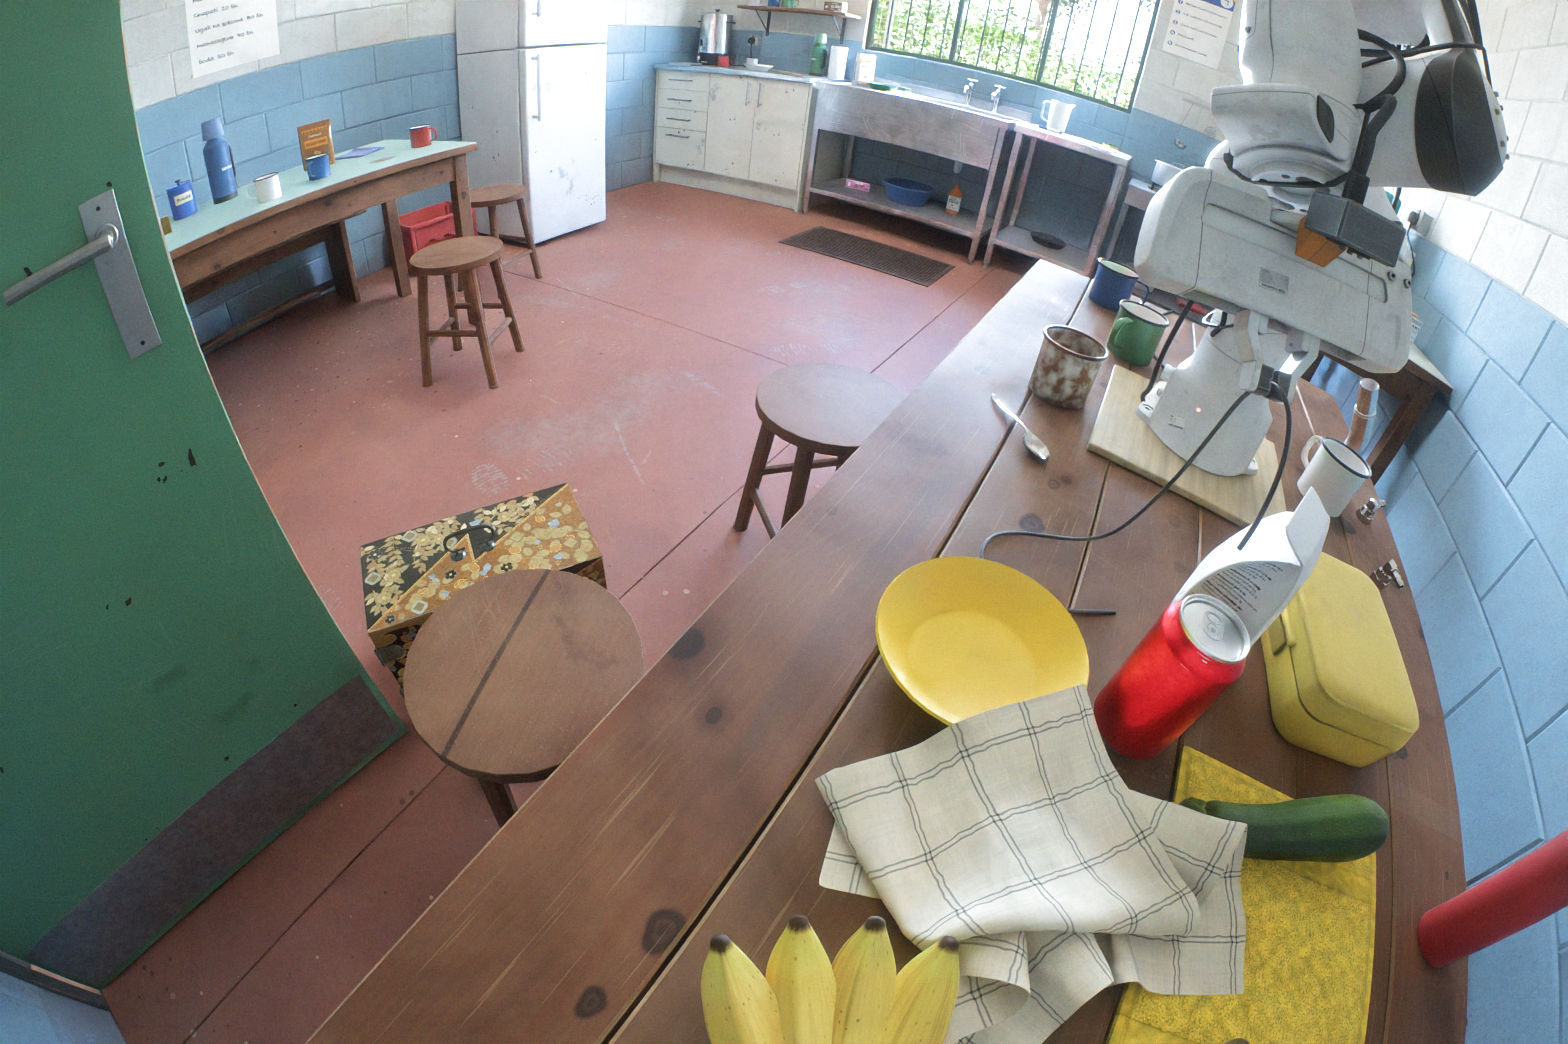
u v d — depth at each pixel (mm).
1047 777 361
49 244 281
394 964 251
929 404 707
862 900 320
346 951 762
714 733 389
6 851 356
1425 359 1227
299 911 784
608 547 1511
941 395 726
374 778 1002
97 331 371
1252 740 415
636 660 768
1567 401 639
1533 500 723
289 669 784
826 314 2624
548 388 1992
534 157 2608
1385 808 366
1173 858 317
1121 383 811
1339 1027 239
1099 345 731
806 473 1218
